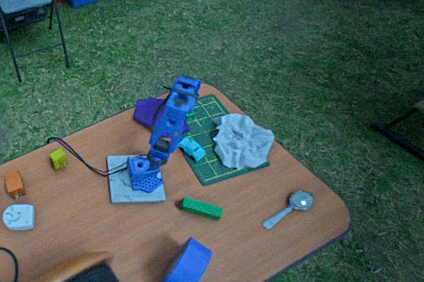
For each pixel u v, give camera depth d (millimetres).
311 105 1891
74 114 1956
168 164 884
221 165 869
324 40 2219
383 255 1393
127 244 761
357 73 2019
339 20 2334
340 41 2202
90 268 517
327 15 2377
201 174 857
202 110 987
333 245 1423
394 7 2372
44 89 2081
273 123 1830
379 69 2027
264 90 1983
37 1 1929
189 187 840
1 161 1783
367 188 1571
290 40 2243
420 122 1769
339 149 1706
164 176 863
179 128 697
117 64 2201
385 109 1843
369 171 1609
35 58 2289
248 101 1938
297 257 724
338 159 1655
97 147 932
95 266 528
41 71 2182
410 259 1382
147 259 738
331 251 1409
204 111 984
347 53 2111
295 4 2484
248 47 2227
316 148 1717
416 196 1539
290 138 1763
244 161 845
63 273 471
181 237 764
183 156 897
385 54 2100
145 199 809
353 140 1734
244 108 1892
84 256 520
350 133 1761
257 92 1960
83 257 514
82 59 2252
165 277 657
